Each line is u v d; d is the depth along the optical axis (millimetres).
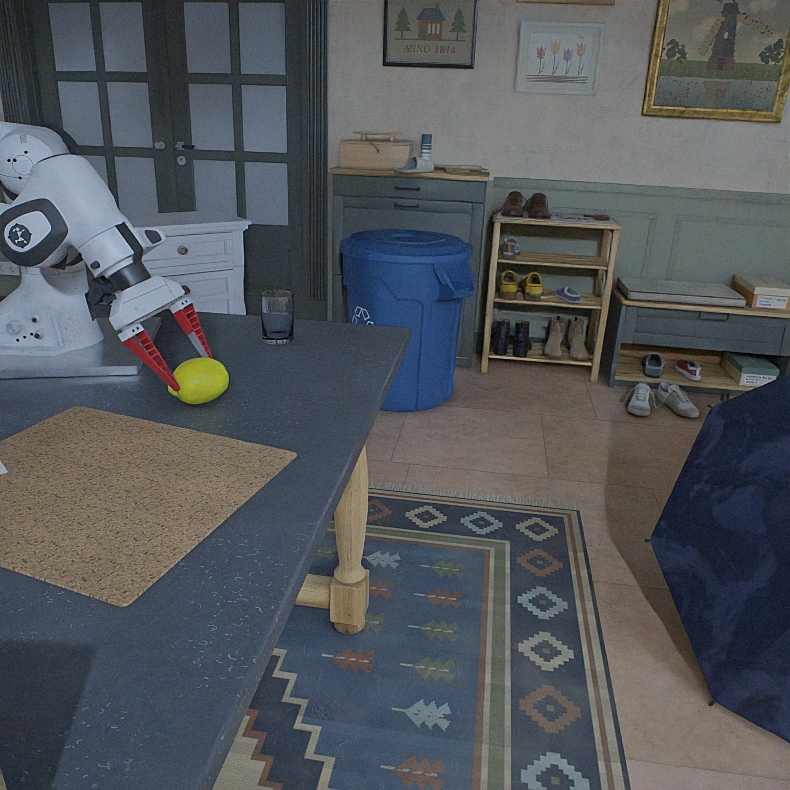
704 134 3275
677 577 1646
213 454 913
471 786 1313
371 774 1330
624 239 3517
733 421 1713
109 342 1293
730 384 3353
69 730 498
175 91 3684
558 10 3173
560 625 1757
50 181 950
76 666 557
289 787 1296
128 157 3879
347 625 1684
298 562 703
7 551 693
